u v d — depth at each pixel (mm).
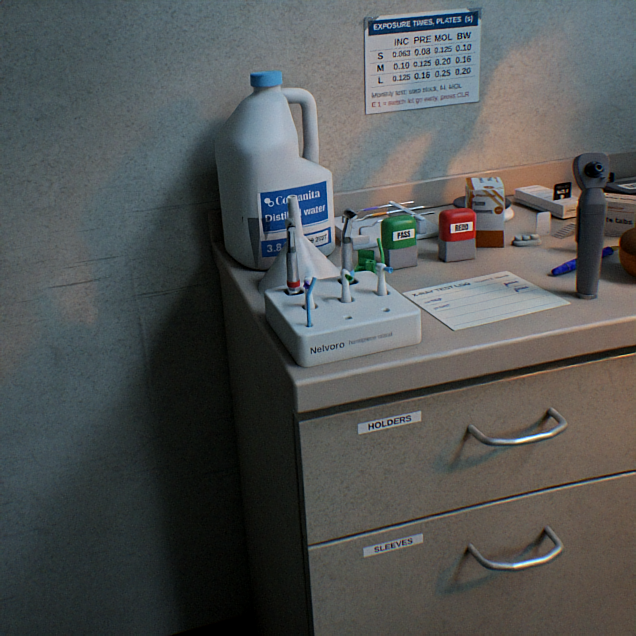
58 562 1128
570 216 975
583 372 701
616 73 1113
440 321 701
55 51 914
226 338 1050
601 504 755
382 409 659
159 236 1016
